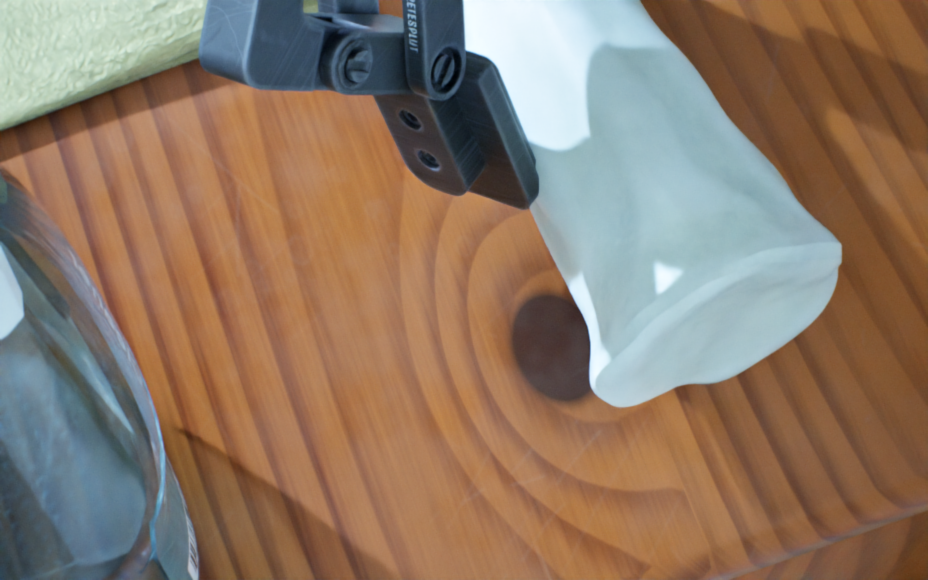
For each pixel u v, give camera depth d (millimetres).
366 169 521
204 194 518
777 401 505
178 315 508
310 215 517
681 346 475
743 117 528
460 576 490
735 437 502
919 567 664
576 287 484
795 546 500
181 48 524
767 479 499
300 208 518
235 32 418
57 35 523
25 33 524
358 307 510
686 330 471
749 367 508
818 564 602
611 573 491
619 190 470
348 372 505
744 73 532
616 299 465
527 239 517
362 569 490
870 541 598
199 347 506
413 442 500
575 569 491
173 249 513
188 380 503
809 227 467
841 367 508
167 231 515
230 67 419
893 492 501
